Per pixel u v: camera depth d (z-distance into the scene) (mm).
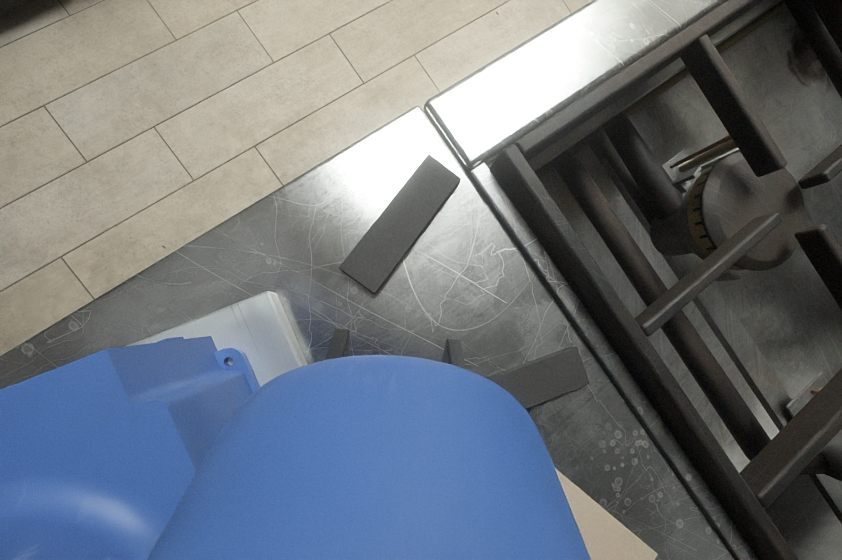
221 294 209
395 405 59
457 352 100
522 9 1254
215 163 1051
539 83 252
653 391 249
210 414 143
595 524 240
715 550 256
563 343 245
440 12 1200
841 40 317
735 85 257
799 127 603
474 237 237
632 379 252
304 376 68
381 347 223
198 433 131
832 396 271
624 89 247
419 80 1174
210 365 179
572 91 256
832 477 374
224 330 194
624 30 267
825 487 404
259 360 196
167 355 149
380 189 228
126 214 1003
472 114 242
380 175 229
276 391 66
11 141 965
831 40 404
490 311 237
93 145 998
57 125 986
